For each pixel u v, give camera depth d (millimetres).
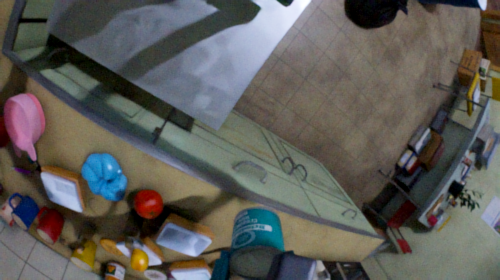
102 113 345
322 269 580
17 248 229
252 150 759
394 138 1698
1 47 149
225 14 354
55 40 371
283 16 375
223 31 369
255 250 209
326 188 942
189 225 403
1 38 140
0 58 158
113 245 421
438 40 1323
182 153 439
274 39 394
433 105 1663
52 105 256
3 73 177
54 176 275
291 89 1293
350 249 681
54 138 283
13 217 235
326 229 555
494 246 613
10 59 175
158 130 447
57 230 317
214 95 422
